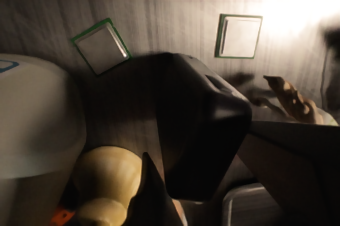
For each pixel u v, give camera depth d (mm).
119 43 167
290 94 153
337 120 231
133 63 178
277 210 285
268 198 271
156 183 98
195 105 91
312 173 65
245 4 167
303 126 77
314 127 74
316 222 79
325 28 183
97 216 171
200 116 85
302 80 204
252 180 258
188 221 280
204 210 273
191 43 176
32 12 153
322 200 68
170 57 179
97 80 181
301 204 82
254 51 183
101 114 196
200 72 116
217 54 181
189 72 116
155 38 171
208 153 90
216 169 94
